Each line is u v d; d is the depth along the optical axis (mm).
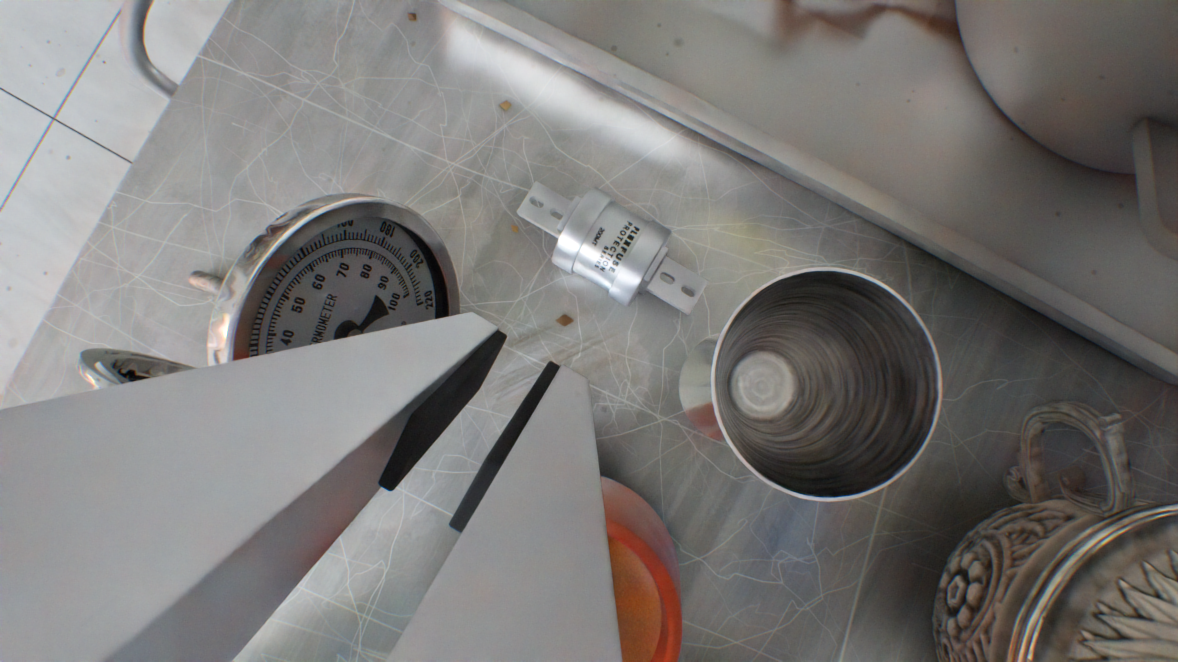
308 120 233
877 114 222
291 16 237
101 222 232
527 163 228
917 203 218
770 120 223
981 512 212
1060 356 215
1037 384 215
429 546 217
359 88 233
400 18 235
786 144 195
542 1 230
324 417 55
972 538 187
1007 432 214
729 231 224
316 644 215
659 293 205
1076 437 213
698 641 211
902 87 222
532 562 52
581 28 228
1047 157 218
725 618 211
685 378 213
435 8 235
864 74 223
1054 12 177
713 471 216
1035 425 169
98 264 231
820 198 224
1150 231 166
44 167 1140
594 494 67
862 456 139
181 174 233
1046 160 218
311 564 62
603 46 227
